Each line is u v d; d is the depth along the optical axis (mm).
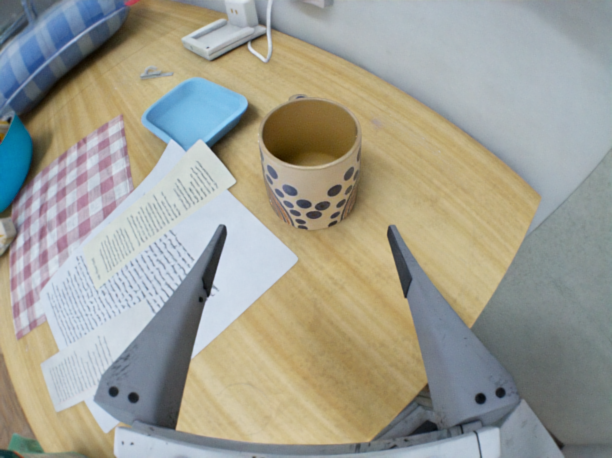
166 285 280
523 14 190
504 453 260
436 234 298
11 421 614
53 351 238
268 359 248
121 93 447
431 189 323
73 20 391
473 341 100
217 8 606
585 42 146
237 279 282
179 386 97
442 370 94
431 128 368
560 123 242
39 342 241
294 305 271
